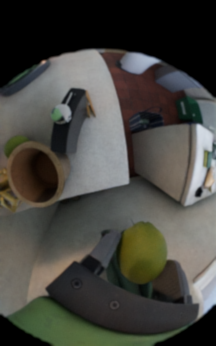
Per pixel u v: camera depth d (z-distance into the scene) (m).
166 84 0.327
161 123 0.627
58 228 0.655
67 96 0.060
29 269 0.345
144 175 0.885
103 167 0.213
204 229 0.345
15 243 0.329
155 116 0.633
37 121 0.126
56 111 0.061
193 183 0.346
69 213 0.798
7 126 0.102
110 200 0.845
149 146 0.638
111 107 0.135
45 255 0.458
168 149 0.448
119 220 0.613
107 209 0.741
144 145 0.704
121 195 0.880
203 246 0.274
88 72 0.068
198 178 0.332
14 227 0.356
